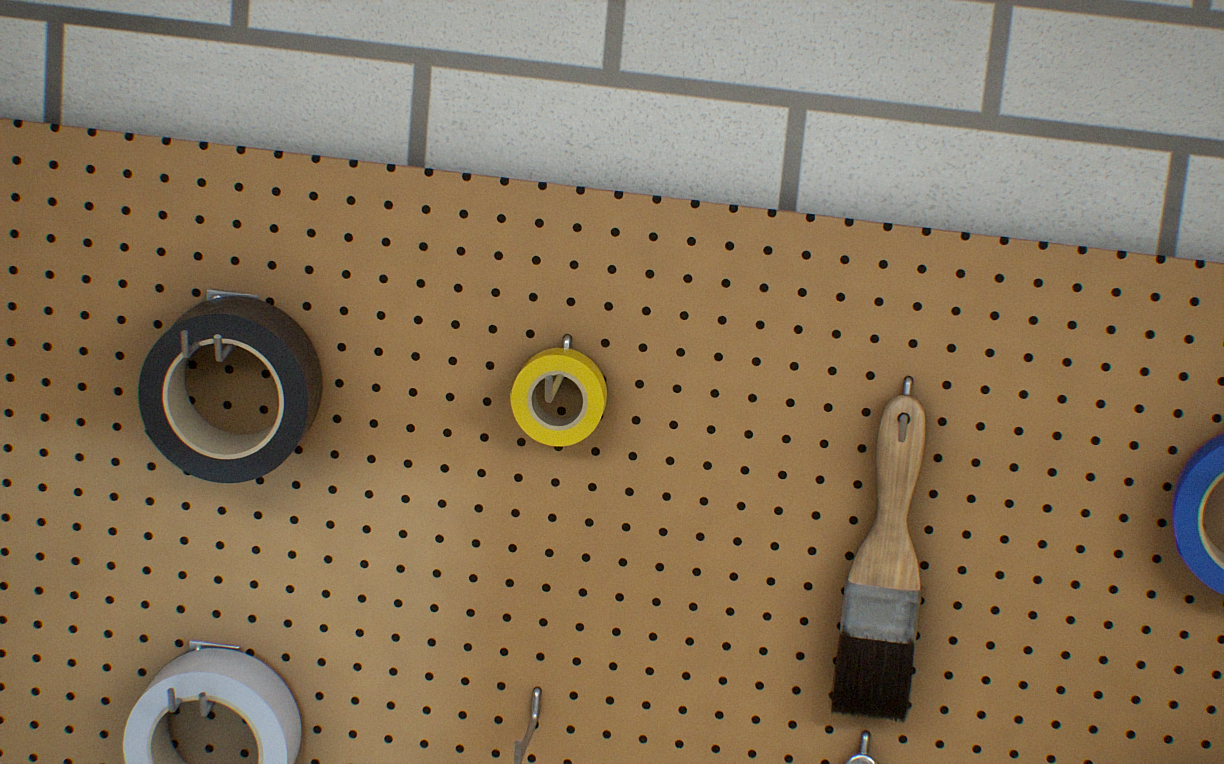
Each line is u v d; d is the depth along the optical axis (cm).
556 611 232.2
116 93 227.2
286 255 226.7
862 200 223.0
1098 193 220.9
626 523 229.5
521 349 226.6
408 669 234.9
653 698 233.2
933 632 229.2
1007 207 222.0
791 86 221.3
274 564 233.7
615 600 231.4
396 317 227.1
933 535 227.0
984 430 224.3
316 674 235.9
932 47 219.3
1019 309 221.5
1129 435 223.2
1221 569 221.1
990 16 218.2
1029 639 228.5
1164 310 220.3
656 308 224.6
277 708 232.0
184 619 235.8
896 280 221.9
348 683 235.8
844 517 227.4
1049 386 222.8
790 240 222.0
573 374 223.9
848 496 226.9
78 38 226.4
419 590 233.0
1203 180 219.8
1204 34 216.9
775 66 221.0
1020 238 222.5
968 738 231.2
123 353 230.3
